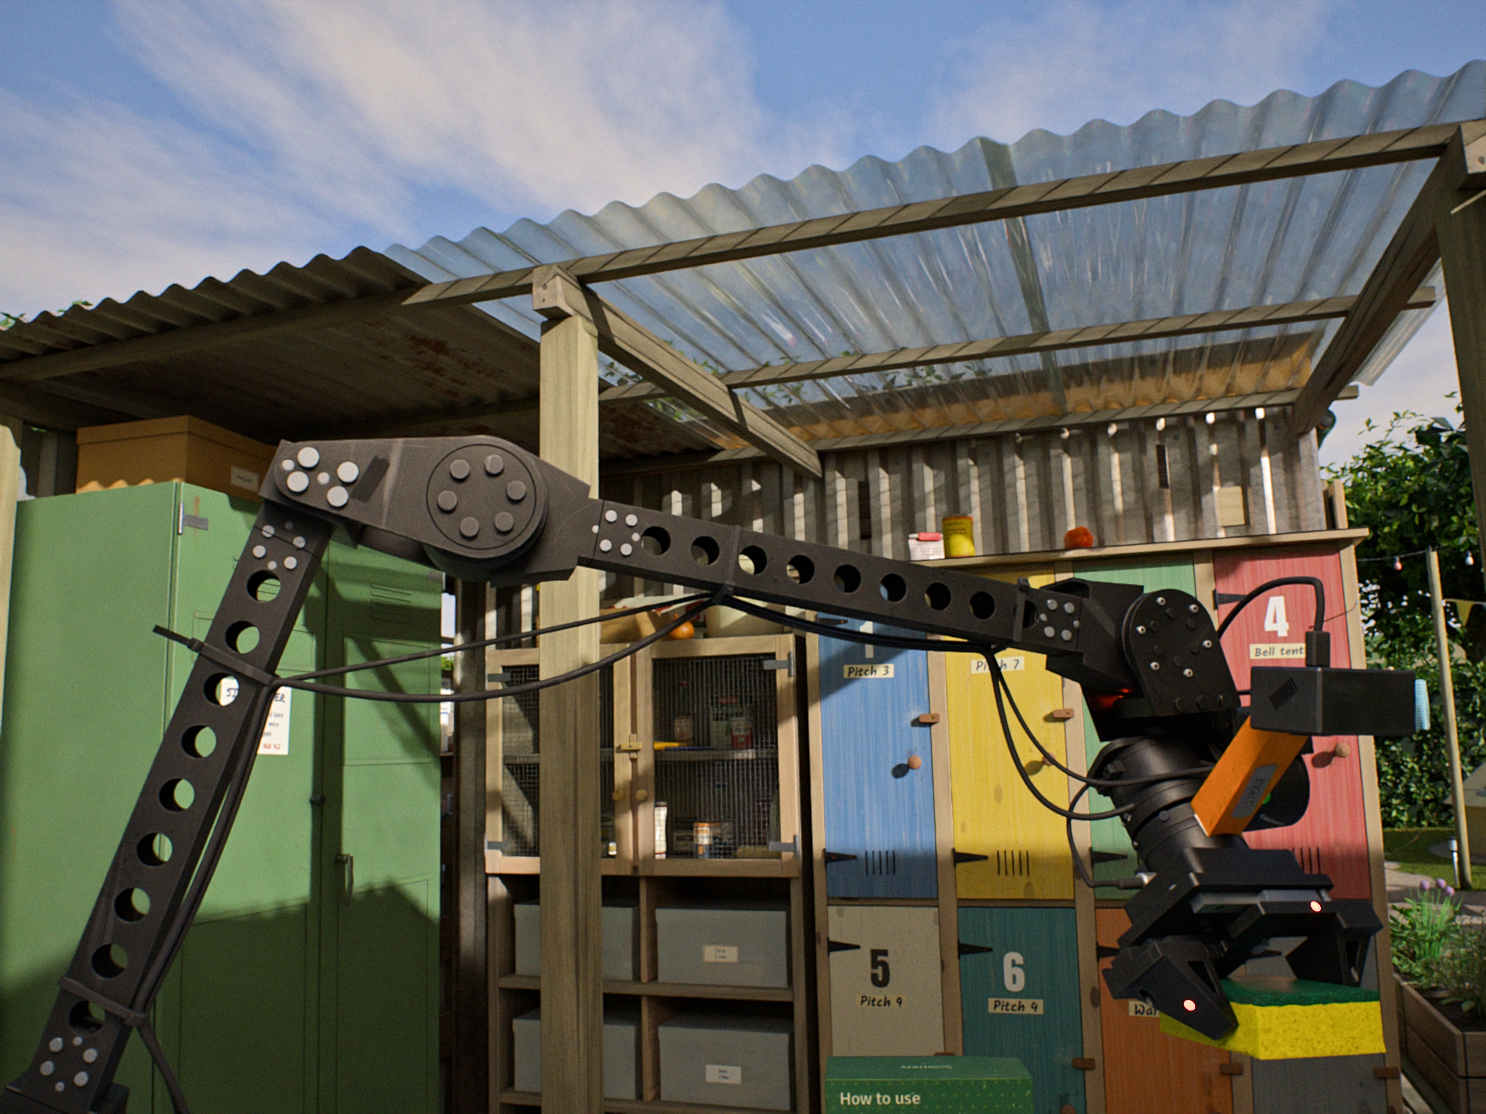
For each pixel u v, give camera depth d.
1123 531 3.088
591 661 1.789
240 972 2.203
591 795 1.754
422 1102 2.723
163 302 2.024
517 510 0.584
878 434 3.249
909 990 2.613
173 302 1.985
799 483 3.385
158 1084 1.992
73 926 2.097
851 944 2.667
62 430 2.415
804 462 3.168
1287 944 2.384
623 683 2.941
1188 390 3.051
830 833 2.721
